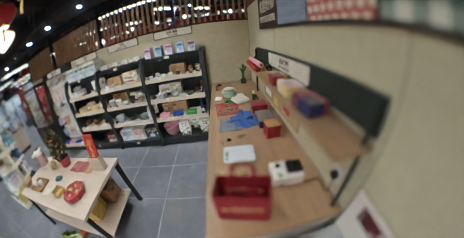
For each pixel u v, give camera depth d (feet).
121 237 3.829
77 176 3.583
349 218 1.761
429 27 0.518
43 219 2.989
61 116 8.330
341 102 2.007
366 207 1.451
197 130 9.413
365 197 1.526
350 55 1.731
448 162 0.490
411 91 0.924
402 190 0.988
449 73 0.472
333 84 2.135
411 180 0.893
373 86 1.439
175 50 7.938
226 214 2.180
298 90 2.878
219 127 4.845
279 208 2.354
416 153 0.877
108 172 3.925
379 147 1.406
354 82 1.681
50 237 2.433
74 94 6.909
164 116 8.421
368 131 1.444
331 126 1.996
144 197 5.655
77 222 3.218
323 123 2.085
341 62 1.948
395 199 1.059
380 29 1.130
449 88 0.495
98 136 9.163
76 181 3.203
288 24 3.175
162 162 7.675
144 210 5.074
